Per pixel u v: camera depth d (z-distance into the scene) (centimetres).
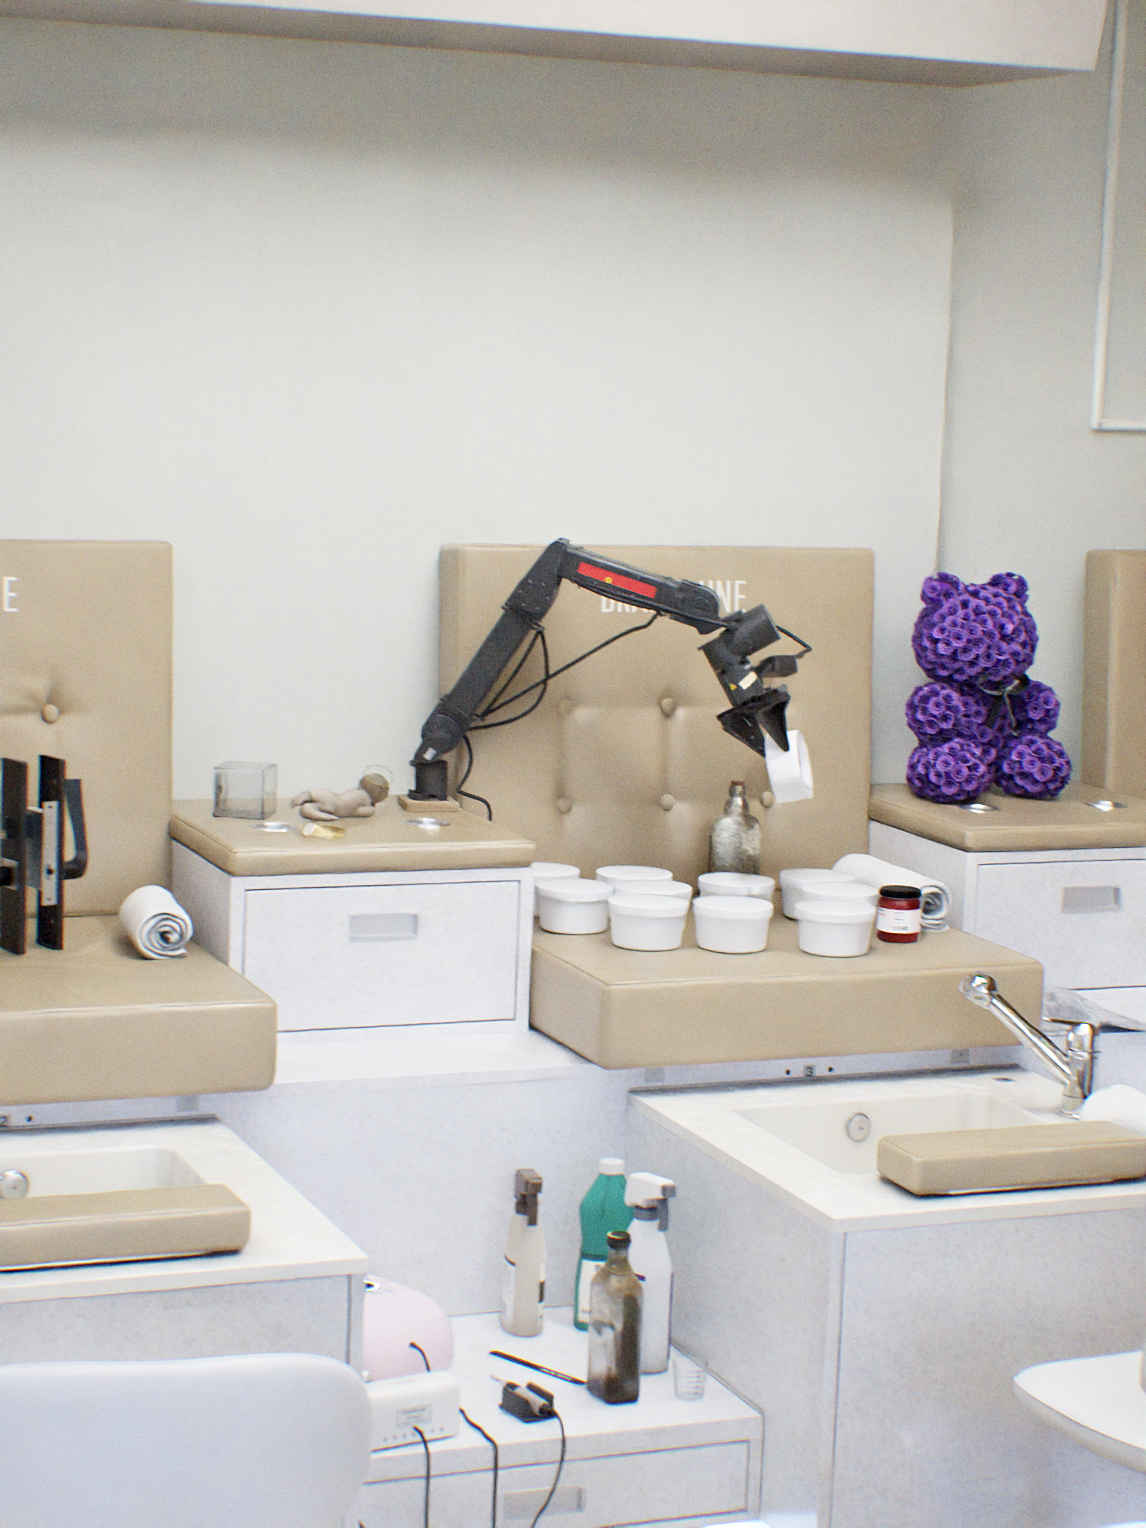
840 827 509.8
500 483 493.5
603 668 491.8
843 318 512.3
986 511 535.7
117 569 460.8
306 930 442.8
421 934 449.7
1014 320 532.4
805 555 504.2
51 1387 301.1
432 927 450.2
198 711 479.9
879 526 520.3
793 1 453.4
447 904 450.5
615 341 497.5
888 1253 386.8
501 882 453.4
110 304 465.7
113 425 468.5
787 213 505.8
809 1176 400.5
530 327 491.7
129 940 447.4
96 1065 405.5
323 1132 425.7
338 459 482.7
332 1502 313.9
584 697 491.4
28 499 465.2
